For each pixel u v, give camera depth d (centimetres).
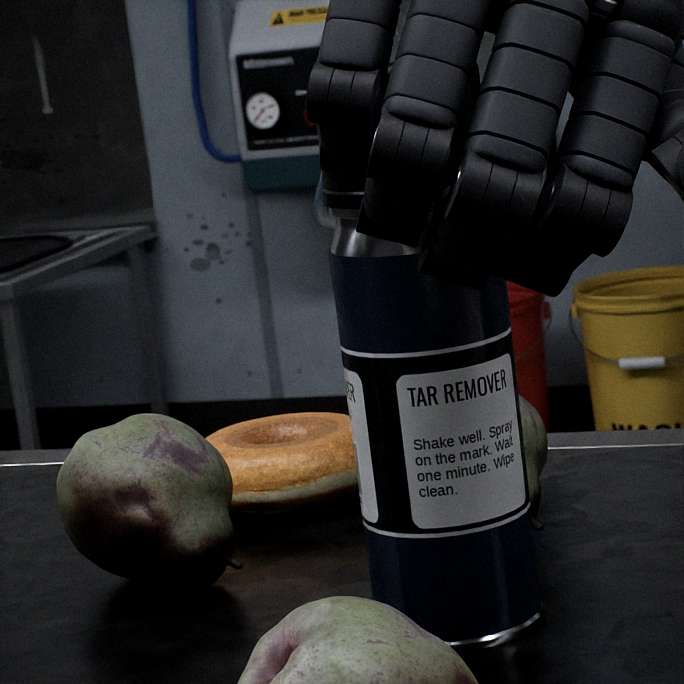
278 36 388.7
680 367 368.0
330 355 430.5
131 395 448.6
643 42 57.7
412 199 58.3
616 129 57.1
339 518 90.1
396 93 57.0
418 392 69.5
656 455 94.0
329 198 69.9
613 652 69.7
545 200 57.6
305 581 81.7
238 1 418.6
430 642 56.4
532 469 83.1
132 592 83.0
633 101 57.3
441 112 56.8
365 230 60.9
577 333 411.4
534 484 82.5
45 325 451.6
